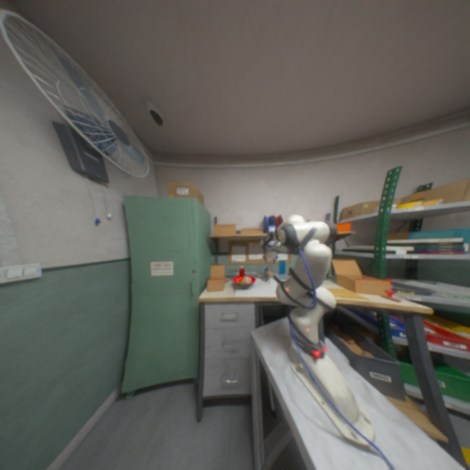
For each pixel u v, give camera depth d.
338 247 1.423
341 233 1.113
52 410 0.812
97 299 0.867
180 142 1.229
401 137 1.361
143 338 0.995
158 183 1.396
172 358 1.003
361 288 0.911
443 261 1.426
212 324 0.858
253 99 0.926
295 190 1.388
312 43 0.786
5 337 0.659
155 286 0.974
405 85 1.047
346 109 1.074
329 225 0.402
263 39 0.753
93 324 0.867
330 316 1.335
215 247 1.435
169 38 0.763
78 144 0.808
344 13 0.749
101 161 0.882
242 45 0.762
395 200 1.185
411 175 1.379
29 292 0.681
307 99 0.965
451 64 1.030
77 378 0.858
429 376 0.857
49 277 0.715
